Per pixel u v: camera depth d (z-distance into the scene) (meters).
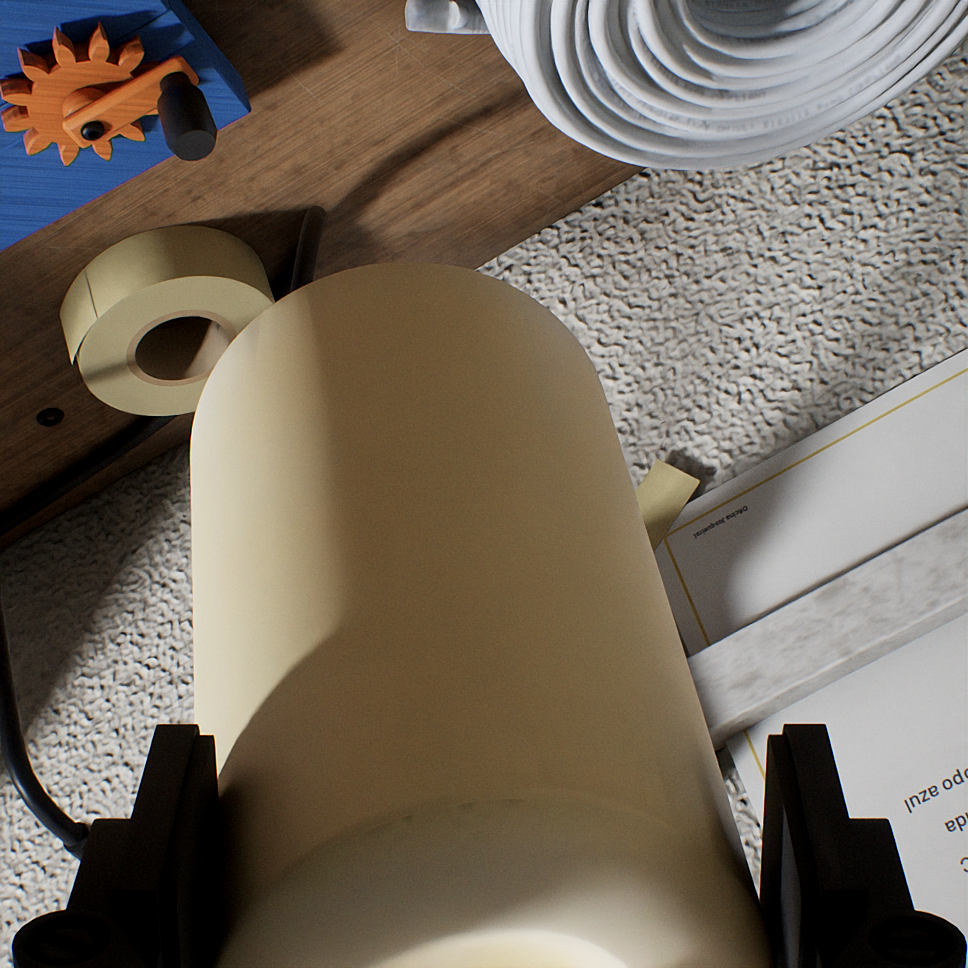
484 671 0.289
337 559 0.316
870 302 0.759
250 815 0.286
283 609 0.314
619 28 0.687
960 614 0.691
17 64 0.675
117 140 0.709
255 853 0.279
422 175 0.789
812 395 0.754
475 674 0.288
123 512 0.870
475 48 0.750
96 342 0.772
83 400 0.829
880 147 0.784
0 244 0.729
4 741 0.659
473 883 0.269
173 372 0.800
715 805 0.291
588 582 0.315
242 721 0.304
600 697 0.290
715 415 0.768
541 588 0.308
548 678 0.289
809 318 0.767
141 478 0.873
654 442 0.774
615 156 0.720
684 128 0.724
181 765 0.283
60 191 0.719
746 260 0.789
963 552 0.688
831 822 0.270
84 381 0.785
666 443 0.772
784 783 0.281
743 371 0.770
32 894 0.812
